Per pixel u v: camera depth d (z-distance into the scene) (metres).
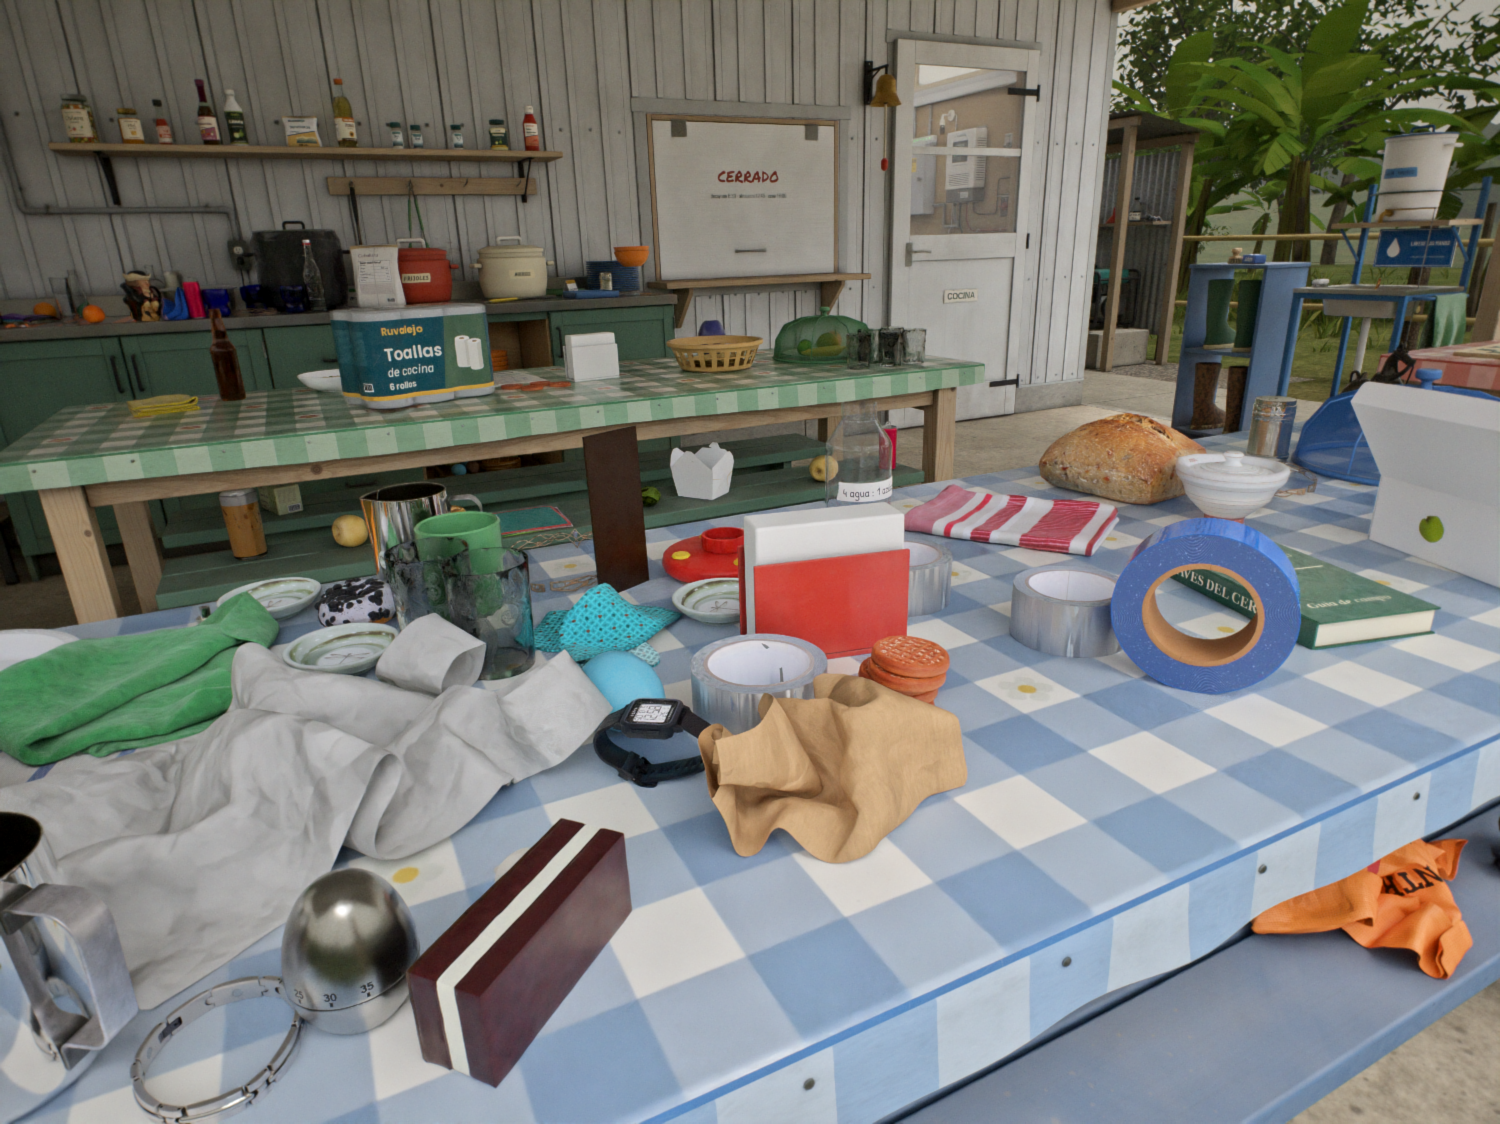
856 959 0.459
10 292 3.508
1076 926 0.483
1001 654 0.792
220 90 3.610
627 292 4.338
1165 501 1.232
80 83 3.416
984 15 5.033
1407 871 0.886
